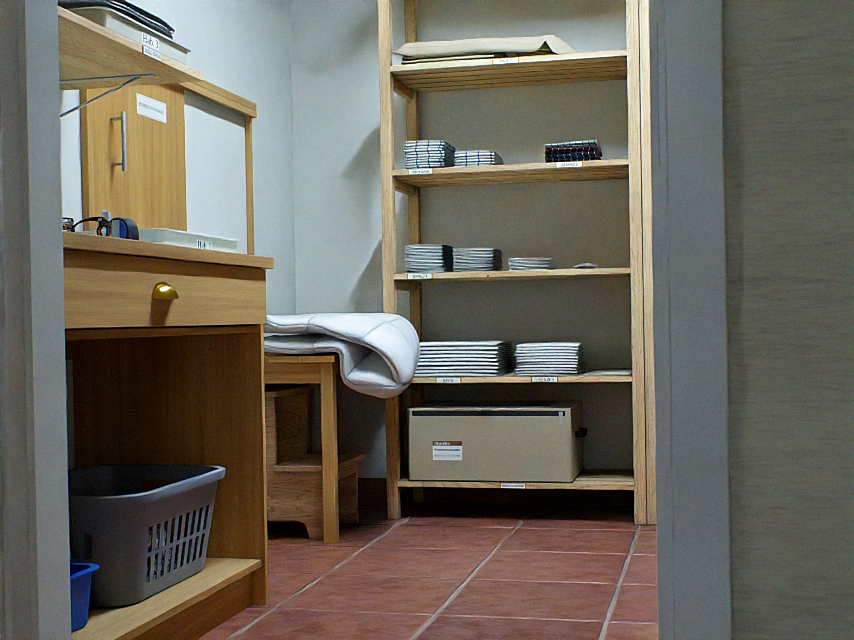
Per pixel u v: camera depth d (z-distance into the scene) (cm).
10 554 159.7
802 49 135.6
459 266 443.6
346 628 290.6
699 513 137.9
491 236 483.6
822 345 135.6
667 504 139.8
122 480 315.4
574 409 444.8
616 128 471.5
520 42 437.1
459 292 486.9
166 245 253.7
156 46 289.9
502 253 482.6
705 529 137.7
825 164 135.2
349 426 498.5
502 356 456.8
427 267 448.6
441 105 487.4
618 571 349.6
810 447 136.1
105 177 342.7
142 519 264.6
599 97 472.8
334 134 498.0
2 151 159.2
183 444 320.1
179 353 320.0
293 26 501.4
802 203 135.9
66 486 173.6
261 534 315.5
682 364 138.0
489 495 484.5
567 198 476.3
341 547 394.2
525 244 480.5
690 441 138.0
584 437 476.3
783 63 136.1
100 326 228.8
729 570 137.2
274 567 364.2
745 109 137.1
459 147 486.0
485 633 283.8
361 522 442.3
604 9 471.8
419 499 486.4
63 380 173.2
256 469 315.5
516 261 439.9
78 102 332.9
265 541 315.6
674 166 137.9
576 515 449.1
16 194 162.2
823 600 136.0
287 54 497.9
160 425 321.6
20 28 163.0
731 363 137.9
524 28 479.2
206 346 318.2
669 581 139.9
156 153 374.4
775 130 136.4
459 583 337.7
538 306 479.7
